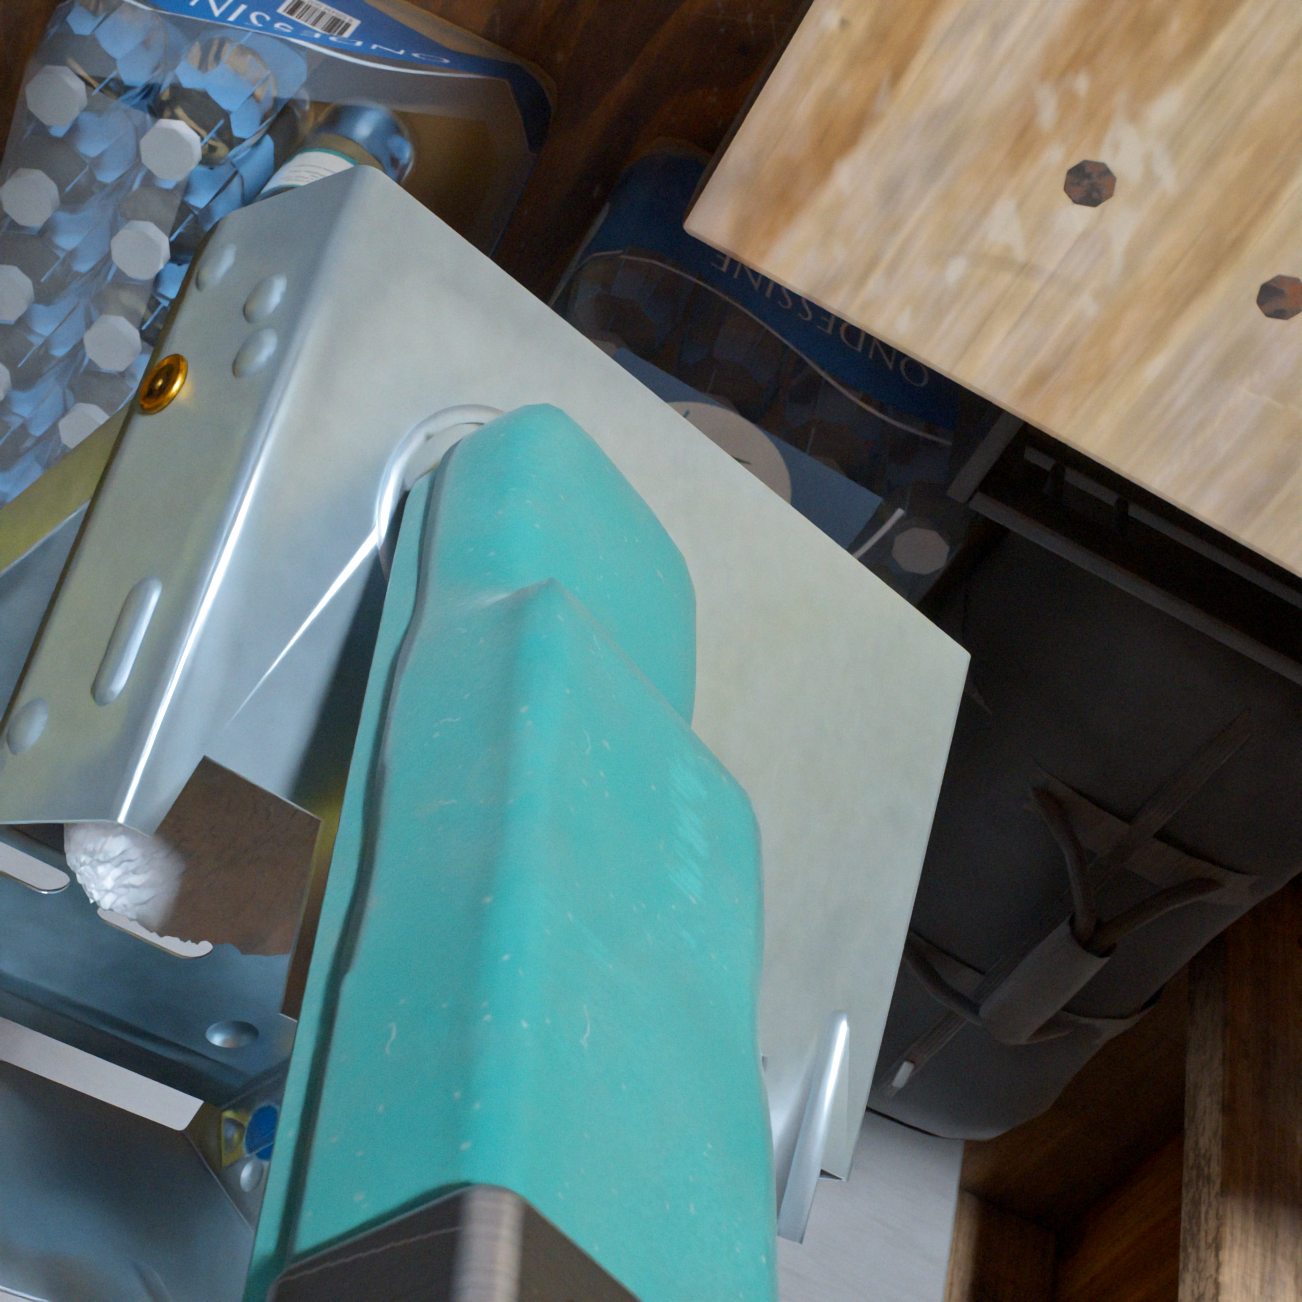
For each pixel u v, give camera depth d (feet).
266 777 0.435
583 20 3.807
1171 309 1.053
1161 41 0.968
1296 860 3.783
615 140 3.945
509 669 0.359
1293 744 3.527
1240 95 0.976
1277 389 1.067
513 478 0.425
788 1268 4.124
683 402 3.474
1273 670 3.465
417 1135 0.279
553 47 3.852
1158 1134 5.132
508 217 4.088
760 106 1.033
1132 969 4.022
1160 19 0.961
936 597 4.447
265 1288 0.279
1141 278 1.046
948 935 4.001
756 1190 0.324
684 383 3.451
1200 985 4.299
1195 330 1.057
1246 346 1.056
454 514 0.422
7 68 4.113
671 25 3.778
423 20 3.864
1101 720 3.639
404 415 0.469
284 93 3.613
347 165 3.774
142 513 0.460
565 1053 0.294
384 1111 0.287
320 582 0.449
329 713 0.448
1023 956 3.978
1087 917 3.679
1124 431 1.102
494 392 0.490
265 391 0.448
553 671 0.356
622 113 3.907
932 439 3.616
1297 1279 3.724
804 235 1.071
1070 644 3.633
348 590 0.454
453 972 0.302
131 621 0.436
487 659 0.367
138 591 0.440
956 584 4.141
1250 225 1.015
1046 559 3.678
